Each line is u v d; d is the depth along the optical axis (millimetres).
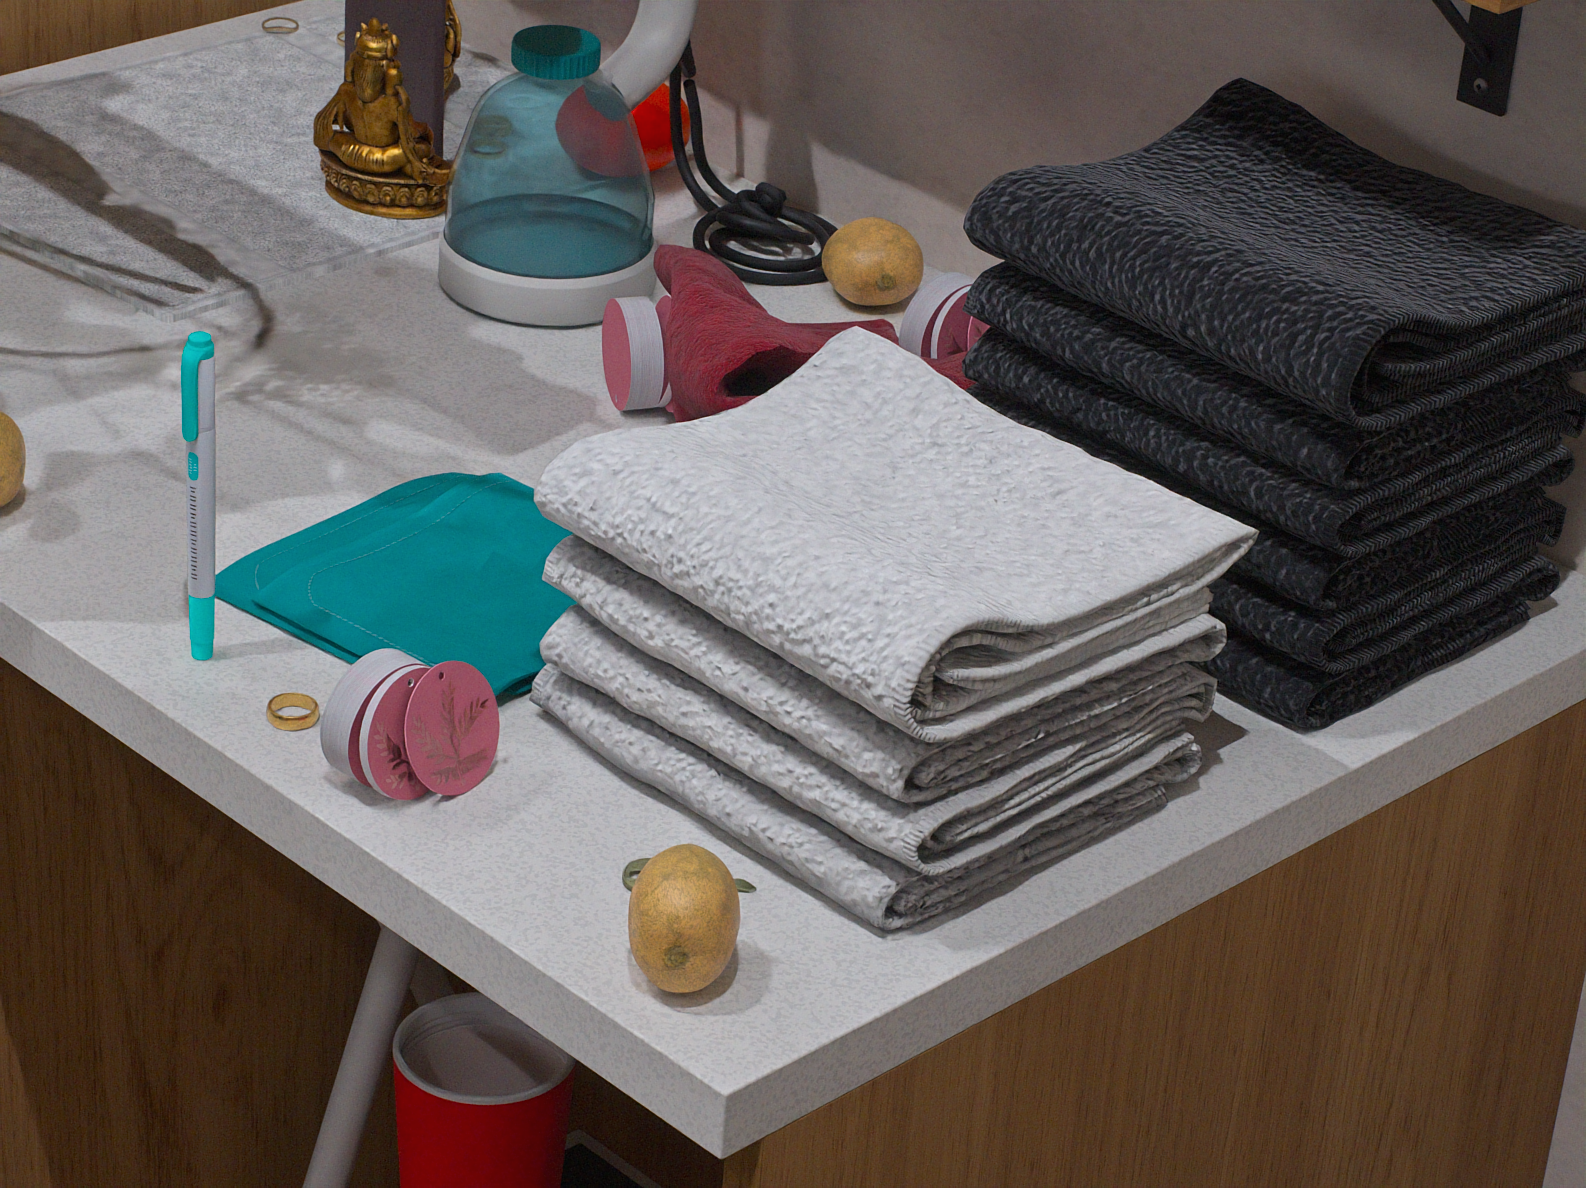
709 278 1703
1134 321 1539
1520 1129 1767
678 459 1443
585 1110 2140
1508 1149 1766
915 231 1921
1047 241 1549
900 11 1882
